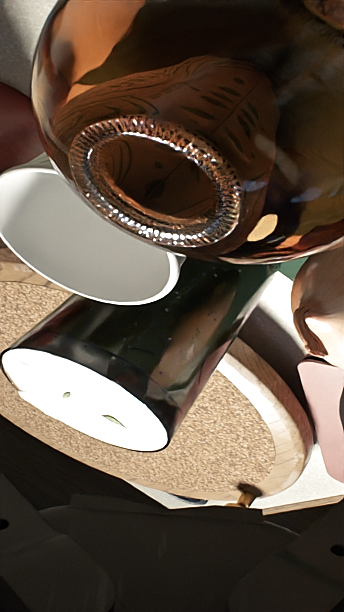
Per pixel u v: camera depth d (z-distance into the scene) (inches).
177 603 5.02
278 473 22.90
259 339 20.75
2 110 16.99
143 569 5.22
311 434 21.65
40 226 14.33
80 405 15.94
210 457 23.90
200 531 5.56
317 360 20.26
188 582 5.17
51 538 5.04
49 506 146.13
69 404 16.19
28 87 17.27
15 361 15.73
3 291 21.53
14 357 15.60
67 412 16.63
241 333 20.88
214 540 5.50
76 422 16.90
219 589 5.15
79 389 15.31
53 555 4.84
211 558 5.36
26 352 15.13
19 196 13.79
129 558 5.29
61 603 4.55
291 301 15.40
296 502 26.96
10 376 16.66
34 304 21.37
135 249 14.71
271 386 20.03
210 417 22.05
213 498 26.08
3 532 5.08
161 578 5.17
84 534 5.43
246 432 21.85
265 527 5.67
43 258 14.29
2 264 20.65
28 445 127.54
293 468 22.32
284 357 20.90
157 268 14.11
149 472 26.60
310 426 22.93
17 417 27.73
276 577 4.88
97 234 14.84
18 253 14.06
